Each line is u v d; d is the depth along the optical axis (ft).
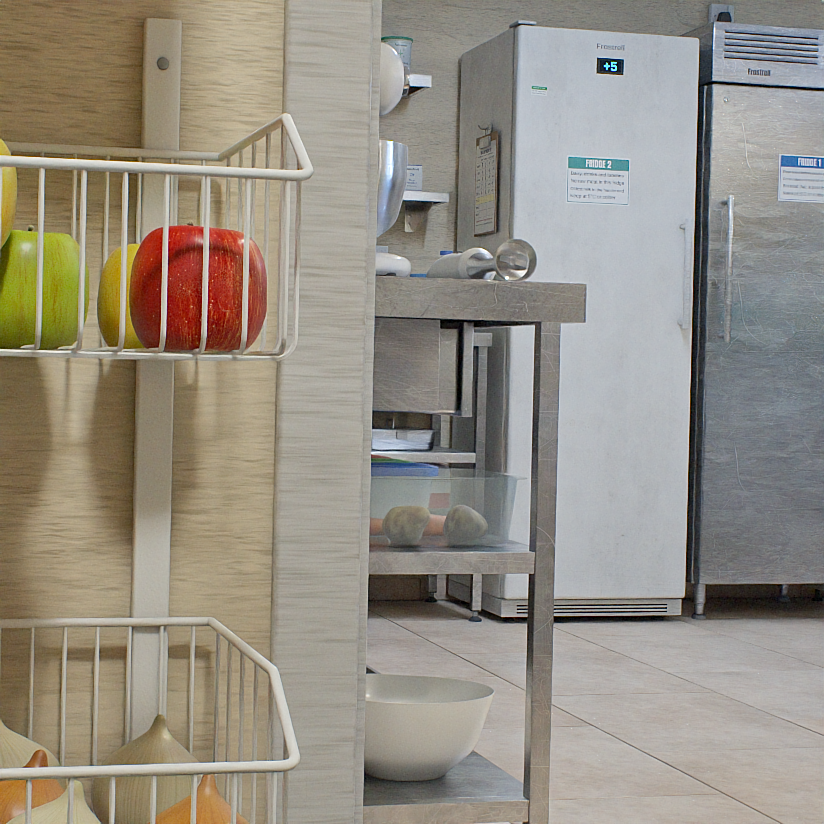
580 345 19.985
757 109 20.404
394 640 18.534
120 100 4.288
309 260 4.358
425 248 21.799
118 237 4.293
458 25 21.845
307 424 4.365
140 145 4.302
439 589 21.895
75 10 4.259
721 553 20.400
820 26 22.989
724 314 20.181
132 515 4.314
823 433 20.675
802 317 20.585
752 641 19.090
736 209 20.366
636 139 20.098
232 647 4.377
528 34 19.774
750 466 20.465
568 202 19.919
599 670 16.943
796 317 20.567
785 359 20.544
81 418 4.280
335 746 4.396
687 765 12.863
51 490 4.267
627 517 20.156
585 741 13.623
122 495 4.307
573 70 19.906
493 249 20.434
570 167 19.917
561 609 20.106
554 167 19.874
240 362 4.369
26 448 4.251
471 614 20.688
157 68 4.262
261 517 4.388
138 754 4.036
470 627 19.622
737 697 15.684
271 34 4.372
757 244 20.435
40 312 3.261
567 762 12.867
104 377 4.292
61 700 4.229
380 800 8.880
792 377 20.569
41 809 3.411
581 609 20.162
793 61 20.501
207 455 4.354
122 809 3.993
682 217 20.246
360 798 4.461
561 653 17.929
